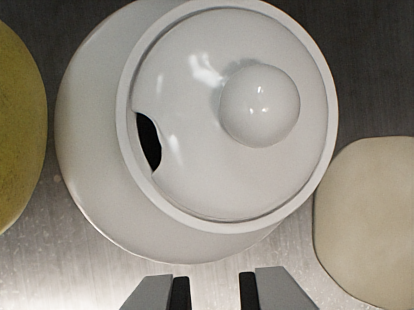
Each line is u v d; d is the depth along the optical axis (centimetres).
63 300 33.0
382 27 34.7
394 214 35.4
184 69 23.8
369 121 35.1
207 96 23.6
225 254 29.9
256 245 34.6
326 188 34.6
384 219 35.3
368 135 35.2
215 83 23.6
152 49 24.4
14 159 24.9
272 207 25.6
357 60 34.6
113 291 33.4
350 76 34.7
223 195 24.7
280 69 22.5
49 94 31.9
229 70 23.7
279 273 9.6
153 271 33.7
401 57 35.1
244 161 24.2
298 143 24.7
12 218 26.3
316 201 34.6
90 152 27.3
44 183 32.3
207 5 24.9
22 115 25.3
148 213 27.3
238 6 25.1
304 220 34.9
